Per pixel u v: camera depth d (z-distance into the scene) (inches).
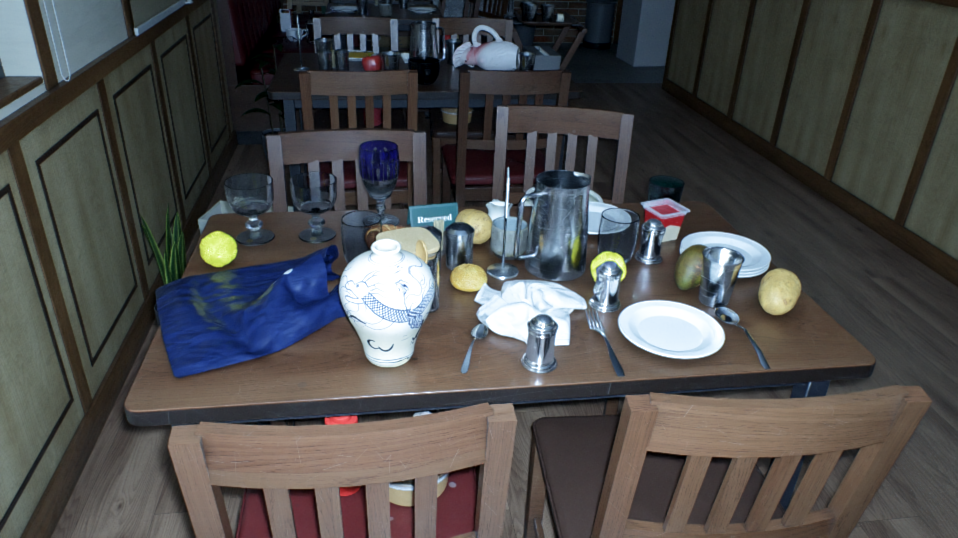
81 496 71.89
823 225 139.58
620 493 37.59
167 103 113.29
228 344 44.68
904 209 129.91
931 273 122.82
